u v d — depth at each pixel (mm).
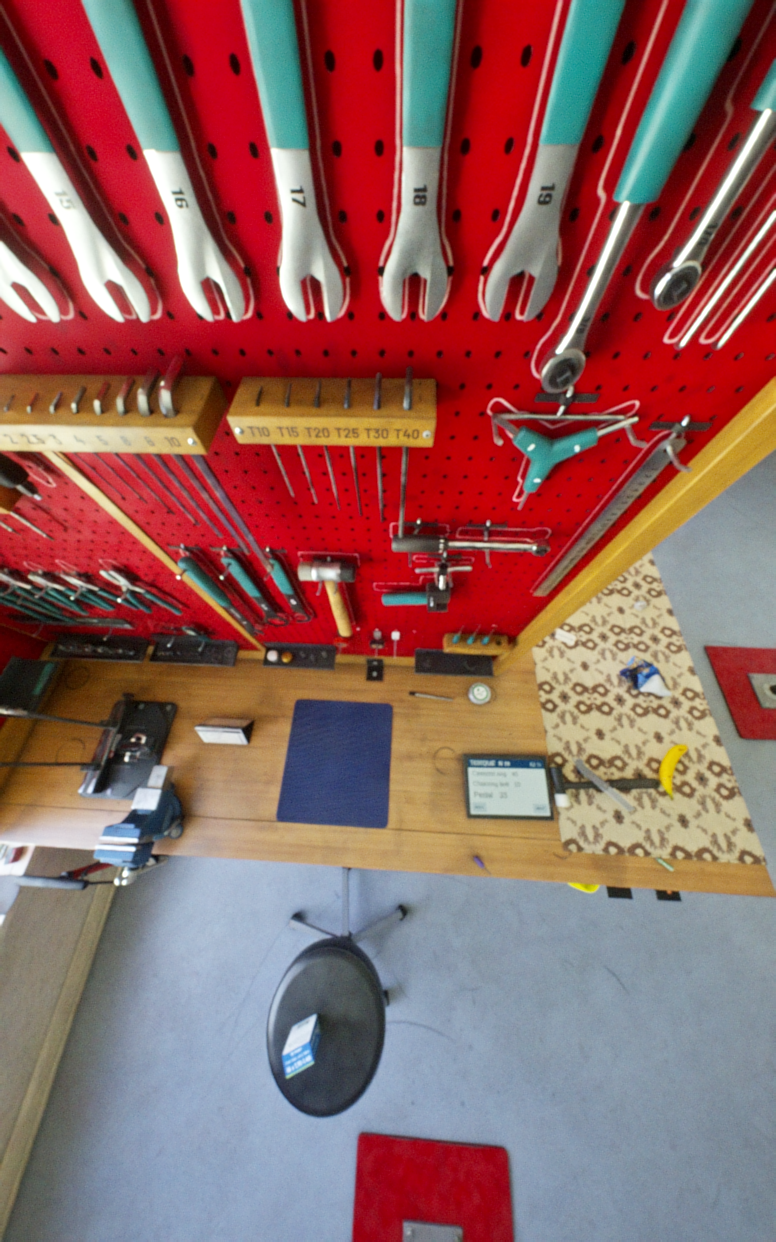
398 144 184
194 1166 1202
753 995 1368
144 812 869
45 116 182
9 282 239
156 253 230
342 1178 1184
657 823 906
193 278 231
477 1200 1151
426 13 145
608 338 260
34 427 276
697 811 917
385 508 445
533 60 161
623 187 179
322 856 889
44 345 286
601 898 1515
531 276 230
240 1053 1323
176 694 1091
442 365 284
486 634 833
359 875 1570
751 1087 1260
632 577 1254
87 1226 1150
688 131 161
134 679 1116
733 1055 1296
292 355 283
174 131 178
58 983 1327
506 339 265
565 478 385
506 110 173
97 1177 1195
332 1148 1214
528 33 155
